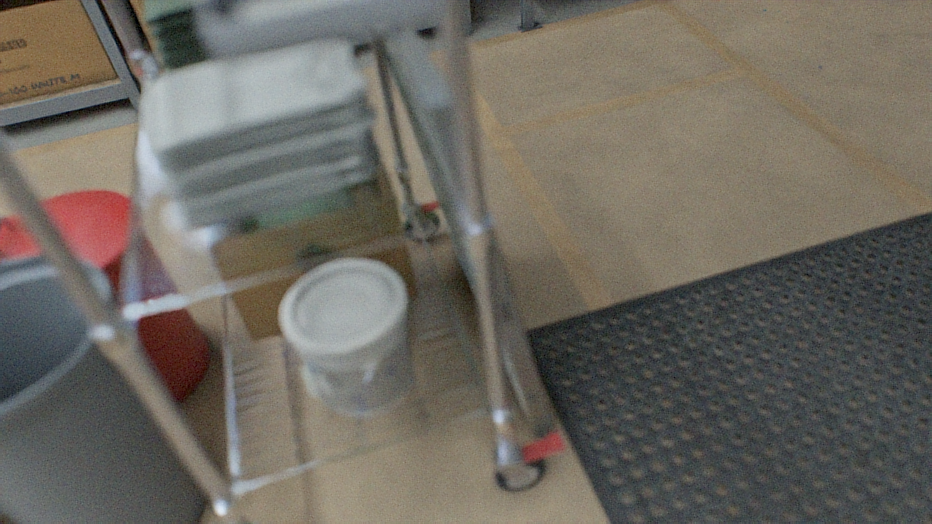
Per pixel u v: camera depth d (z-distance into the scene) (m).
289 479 1.433
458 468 1.407
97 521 1.189
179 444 1.010
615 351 1.571
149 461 1.217
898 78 2.208
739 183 1.936
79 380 1.043
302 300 1.180
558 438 1.304
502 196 2.013
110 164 2.368
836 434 1.359
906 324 1.525
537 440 1.432
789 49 2.406
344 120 0.954
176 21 1.148
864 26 2.456
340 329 1.123
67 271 0.786
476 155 0.838
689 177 1.979
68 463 1.088
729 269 1.711
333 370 1.134
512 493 1.356
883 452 1.327
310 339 1.103
